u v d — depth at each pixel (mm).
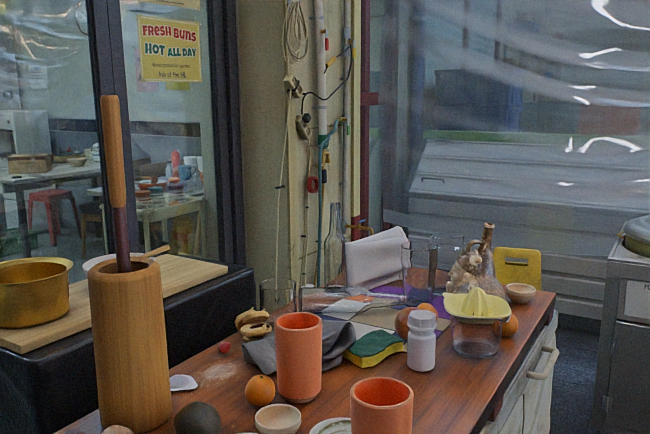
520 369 1237
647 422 2026
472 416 932
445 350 1166
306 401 973
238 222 2506
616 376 2051
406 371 1081
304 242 2511
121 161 845
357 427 730
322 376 1066
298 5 2215
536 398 1416
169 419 931
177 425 833
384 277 1546
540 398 1444
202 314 1359
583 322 3243
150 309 868
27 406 1038
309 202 2544
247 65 2373
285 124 2333
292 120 2348
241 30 2356
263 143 2406
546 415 1566
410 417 731
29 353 1038
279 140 2361
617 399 2064
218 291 1395
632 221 2210
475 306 1125
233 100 2395
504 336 1229
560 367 2853
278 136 2360
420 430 896
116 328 849
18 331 1082
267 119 2372
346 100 2664
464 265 1308
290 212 2405
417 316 1067
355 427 734
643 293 1973
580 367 2852
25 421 1054
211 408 842
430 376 1062
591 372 2801
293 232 2440
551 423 2382
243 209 2525
